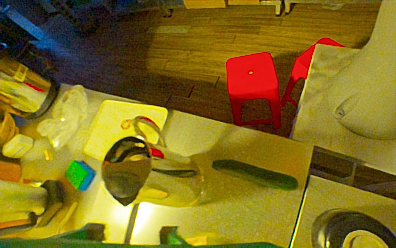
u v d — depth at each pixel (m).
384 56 0.283
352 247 0.247
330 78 0.513
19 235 0.576
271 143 0.437
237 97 0.949
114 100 0.683
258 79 0.923
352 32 1.328
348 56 0.521
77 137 0.674
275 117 1.104
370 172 0.942
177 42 1.939
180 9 2.205
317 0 1.376
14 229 0.428
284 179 0.363
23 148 0.728
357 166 0.977
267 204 0.385
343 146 0.432
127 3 2.347
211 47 1.745
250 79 0.938
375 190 0.563
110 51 2.332
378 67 0.306
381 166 0.388
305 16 1.544
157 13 2.344
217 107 1.454
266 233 0.362
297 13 1.587
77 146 0.654
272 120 1.137
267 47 1.536
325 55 0.548
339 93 0.436
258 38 1.608
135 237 0.446
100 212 0.489
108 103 0.678
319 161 0.790
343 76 0.428
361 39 1.279
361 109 0.385
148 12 2.438
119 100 0.674
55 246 0.084
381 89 0.324
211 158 0.471
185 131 0.528
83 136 0.664
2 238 0.090
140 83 1.860
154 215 0.456
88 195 0.548
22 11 3.739
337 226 0.266
